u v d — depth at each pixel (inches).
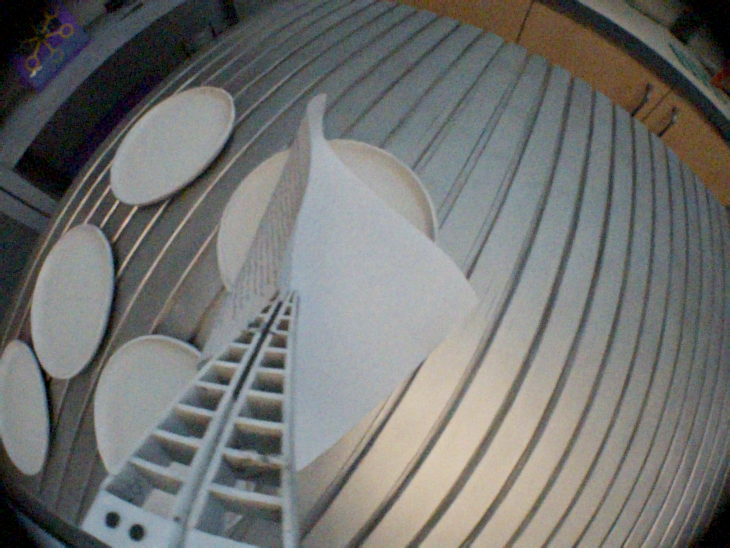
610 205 10.85
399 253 9.37
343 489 7.90
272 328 4.37
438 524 7.43
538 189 10.90
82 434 7.93
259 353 3.80
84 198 11.43
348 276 9.27
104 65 19.61
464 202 10.68
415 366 8.98
